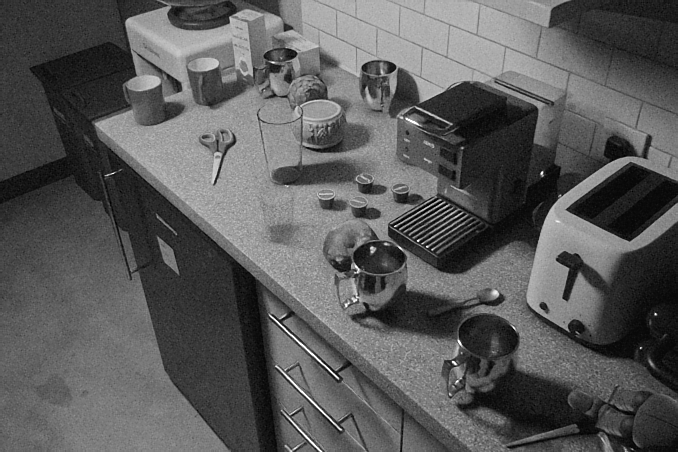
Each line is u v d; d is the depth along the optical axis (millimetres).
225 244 1348
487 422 996
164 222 1577
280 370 1400
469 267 1248
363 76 1632
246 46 1737
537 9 814
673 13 1040
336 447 1452
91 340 2362
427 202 1338
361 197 1372
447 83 1591
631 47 1209
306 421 1525
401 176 1472
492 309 1167
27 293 2548
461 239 1291
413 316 1159
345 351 1137
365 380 1217
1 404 2167
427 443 1138
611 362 1073
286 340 1420
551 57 1345
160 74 2100
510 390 1038
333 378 1208
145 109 1633
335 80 1815
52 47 2809
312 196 1426
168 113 1706
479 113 1130
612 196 1145
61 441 2057
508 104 1198
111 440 2055
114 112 2458
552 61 1347
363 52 1777
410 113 1142
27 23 2705
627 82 1243
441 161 1147
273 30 1934
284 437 1685
